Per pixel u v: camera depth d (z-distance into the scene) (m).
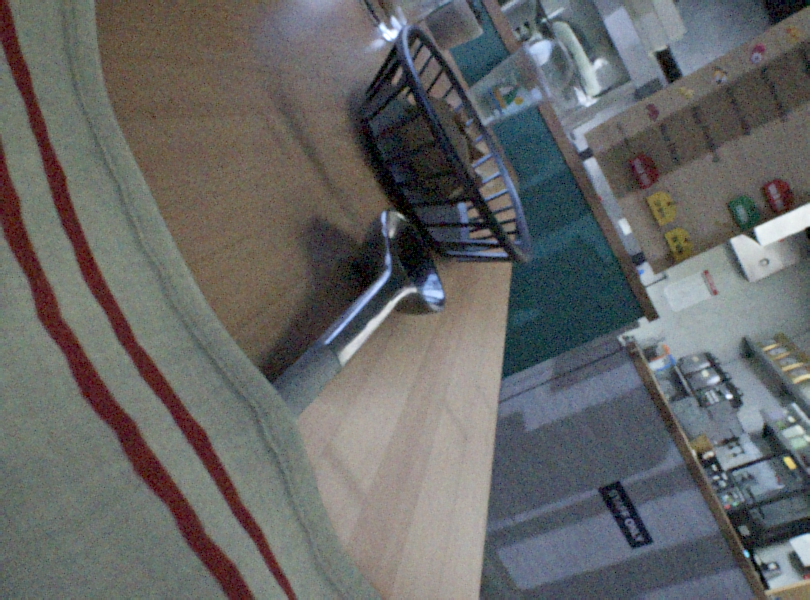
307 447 0.140
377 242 0.204
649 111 1.298
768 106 1.248
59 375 0.083
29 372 0.079
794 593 2.131
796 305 5.205
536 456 1.646
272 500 0.111
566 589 1.781
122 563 0.074
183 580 0.079
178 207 0.138
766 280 5.187
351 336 0.159
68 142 0.111
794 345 4.955
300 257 0.182
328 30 0.350
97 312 0.099
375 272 0.204
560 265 1.405
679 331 5.499
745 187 1.310
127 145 0.129
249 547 0.095
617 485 1.622
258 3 0.258
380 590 0.138
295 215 0.192
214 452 0.102
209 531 0.088
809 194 1.288
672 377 5.583
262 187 0.181
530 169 1.345
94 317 0.097
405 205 0.305
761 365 5.190
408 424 0.195
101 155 0.120
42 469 0.073
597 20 1.706
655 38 1.772
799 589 2.128
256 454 0.112
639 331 5.577
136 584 0.073
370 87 0.332
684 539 1.640
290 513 0.114
